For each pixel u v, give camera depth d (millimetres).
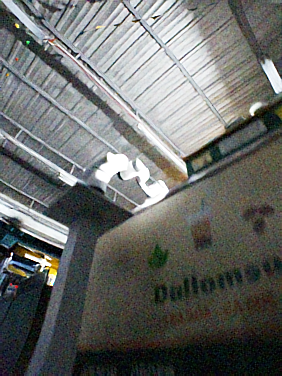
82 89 2827
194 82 2642
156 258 931
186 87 2754
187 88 2763
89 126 3240
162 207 1085
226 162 929
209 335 610
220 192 880
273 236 642
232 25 2200
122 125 3201
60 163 3822
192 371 588
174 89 2776
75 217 1048
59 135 3379
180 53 2460
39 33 1998
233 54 2422
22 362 1597
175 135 3288
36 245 5220
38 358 649
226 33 2262
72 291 788
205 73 2613
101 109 3005
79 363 899
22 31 2305
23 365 1597
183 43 2377
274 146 812
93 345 899
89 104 2982
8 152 3675
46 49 2455
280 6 2091
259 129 896
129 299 911
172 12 2142
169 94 2819
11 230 4868
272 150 810
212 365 563
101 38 2368
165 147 3027
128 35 2339
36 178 4137
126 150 3514
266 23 2180
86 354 898
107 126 3200
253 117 948
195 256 801
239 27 2177
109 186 4141
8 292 2486
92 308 1042
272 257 611
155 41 2377
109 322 915
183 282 777
